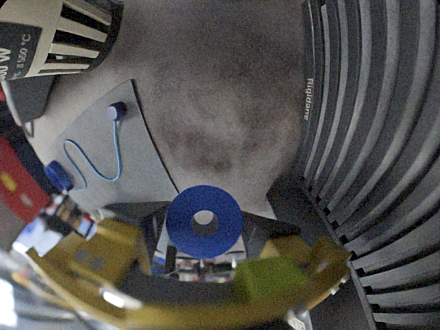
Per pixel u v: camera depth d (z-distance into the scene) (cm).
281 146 11.3
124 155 9.8
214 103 8.3
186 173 12.5
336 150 5.8
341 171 5.6
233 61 6.3
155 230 5.8
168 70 6.2
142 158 10.4
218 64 6.4
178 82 6.9
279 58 5.9
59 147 6.7
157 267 396.2
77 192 12.6
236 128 9.9
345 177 5.3
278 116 9.3
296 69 6.4
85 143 7.8
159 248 31.7
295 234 5.5
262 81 7.3
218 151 11.2
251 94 8.0
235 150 11.3
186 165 11.8
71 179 10.5
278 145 11.2
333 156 6.2
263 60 6.2
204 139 10.3
